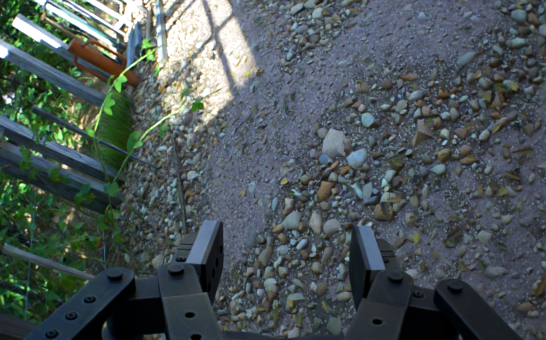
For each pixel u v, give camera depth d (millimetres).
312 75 1758
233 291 1631
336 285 1323
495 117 1140
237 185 1837
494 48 1203
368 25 1644
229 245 1730
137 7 3801
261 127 1848
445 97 1290
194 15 2916
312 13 1942
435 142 1271
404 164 1319
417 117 1336
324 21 1878
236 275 1622
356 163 1445
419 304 124
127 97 3042
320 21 1870
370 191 1363
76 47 2760
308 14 1961
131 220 2432
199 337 97
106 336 128
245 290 1596
